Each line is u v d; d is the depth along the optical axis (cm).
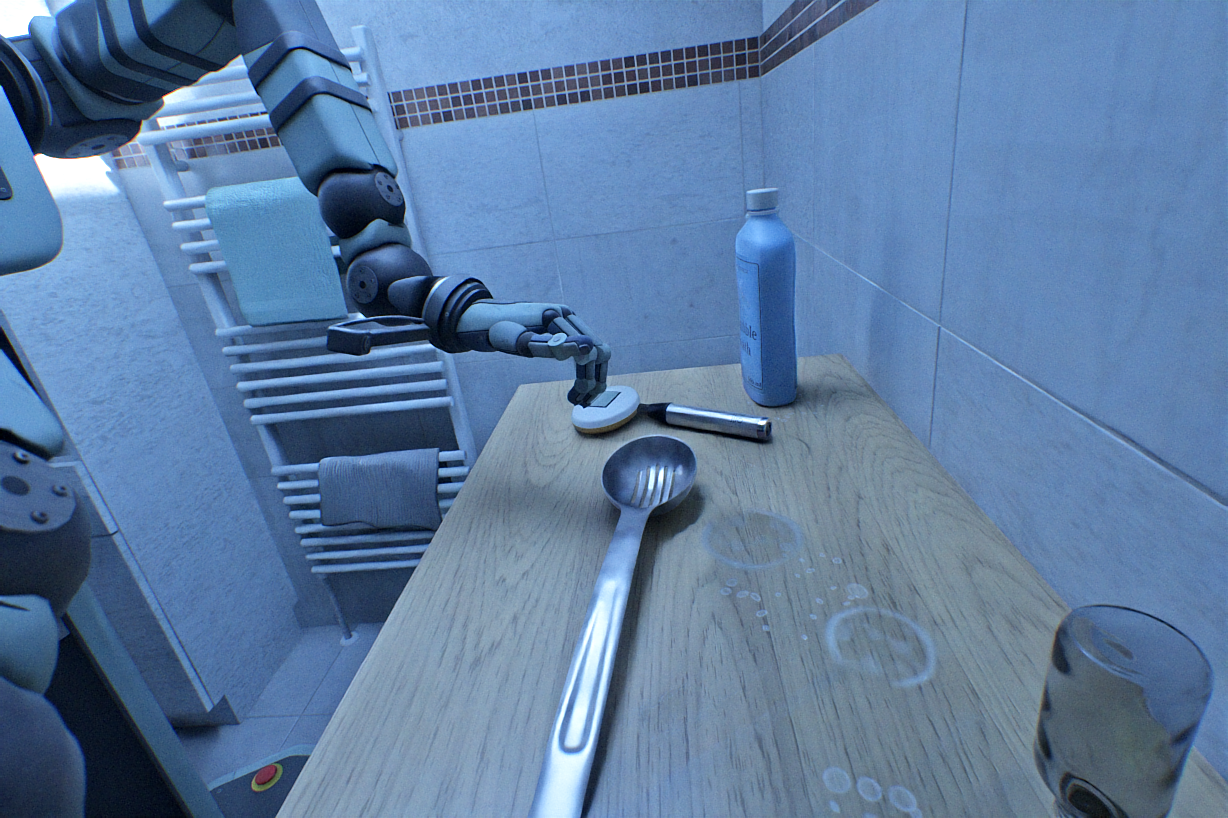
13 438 16.6
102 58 53.6
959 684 29.6
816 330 85.9
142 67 54.4
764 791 26.0
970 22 37.8
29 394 18.0
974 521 41.0
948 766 26.0
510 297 128.7
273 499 152.9
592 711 29.3
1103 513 29.9
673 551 42.1
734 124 113.1
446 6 108.8
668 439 50.9
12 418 16.7
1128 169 26.2
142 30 51.0
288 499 142.1
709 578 39.0
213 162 121.0
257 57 47.8
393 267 47.1
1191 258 23.5
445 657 35.5
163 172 115.3
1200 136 22.6
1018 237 34.8
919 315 49.8
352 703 33.2
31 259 52.7
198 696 130.7
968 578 36.1
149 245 128.5
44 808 11.4
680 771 27.3
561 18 108.5
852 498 45.2
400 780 28.6
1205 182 22.6
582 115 113.9
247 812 95.0
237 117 117.4
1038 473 35.1
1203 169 22.6
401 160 113.5
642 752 28.4
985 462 41.2
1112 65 26.6
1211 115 22.1
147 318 126.5
